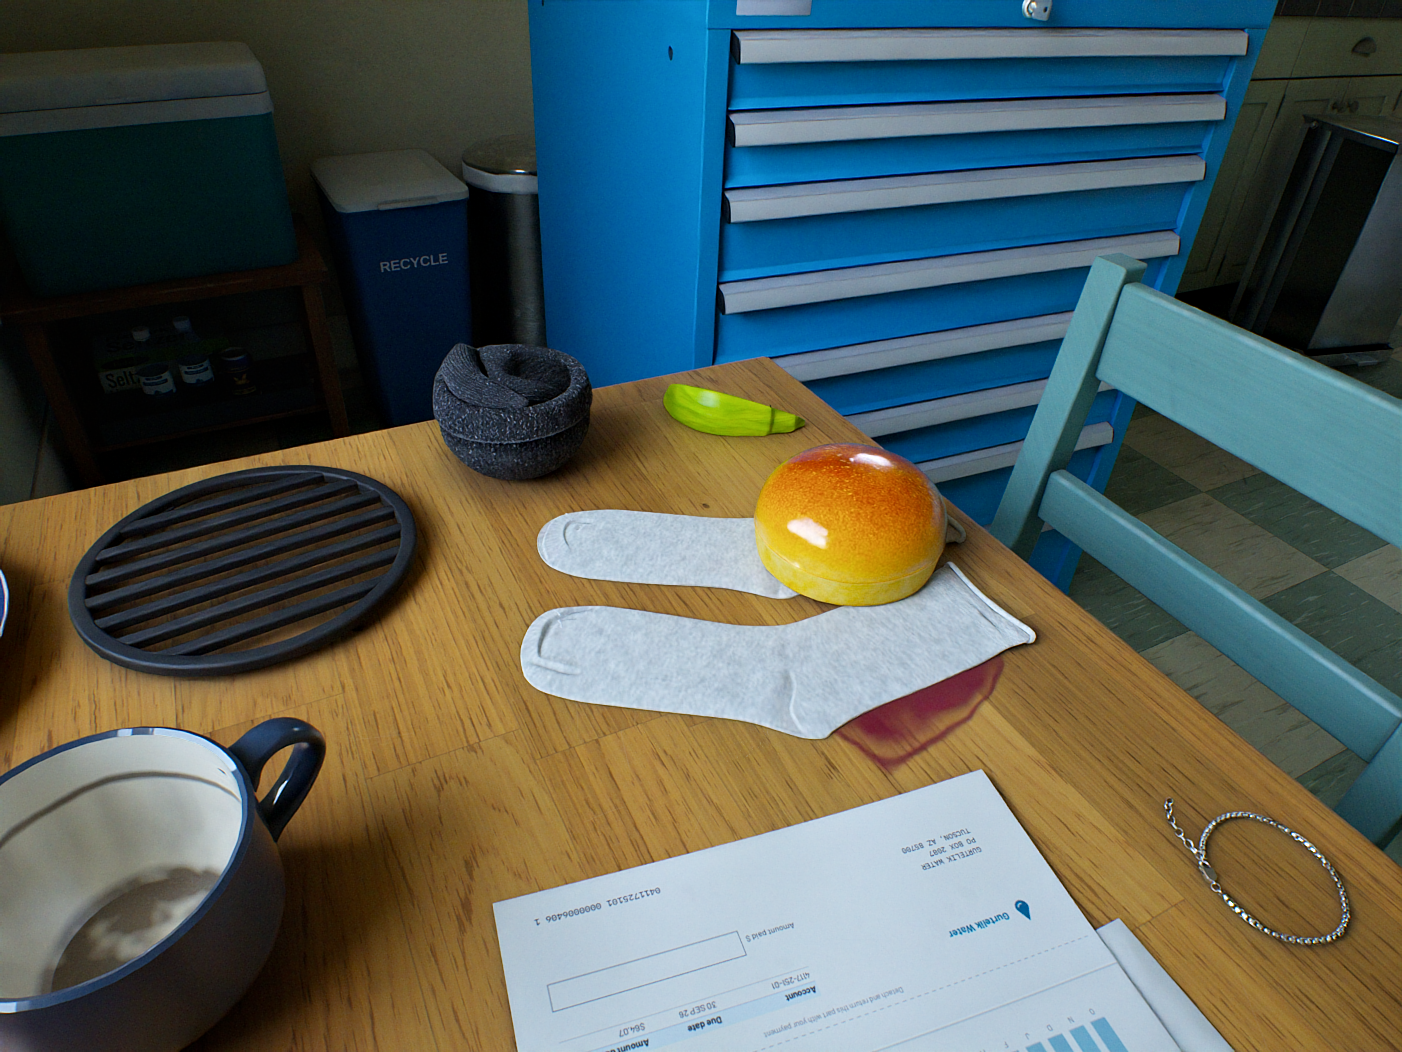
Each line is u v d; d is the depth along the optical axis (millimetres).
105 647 426
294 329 2199
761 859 361
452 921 334
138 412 1907
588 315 1353
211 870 337
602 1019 306
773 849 365
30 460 1625
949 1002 314
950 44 908
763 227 963
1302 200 2451
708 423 630
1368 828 530
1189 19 1020
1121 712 432
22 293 1624
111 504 541
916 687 439
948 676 446
